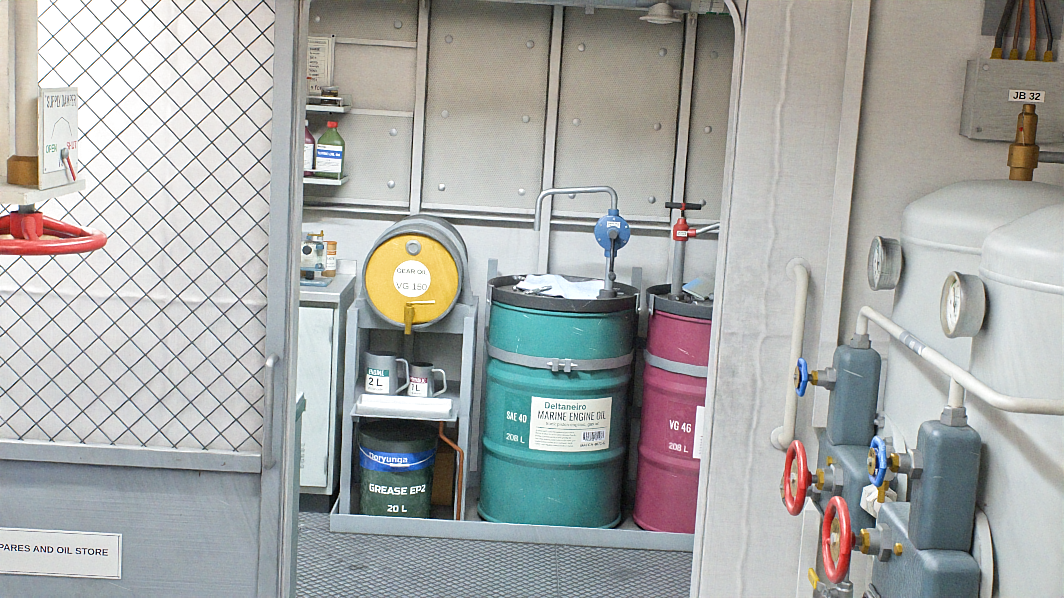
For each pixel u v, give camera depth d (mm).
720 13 5459
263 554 2913
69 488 2902
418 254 5231
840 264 2813
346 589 4724
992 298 2064
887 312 2879
